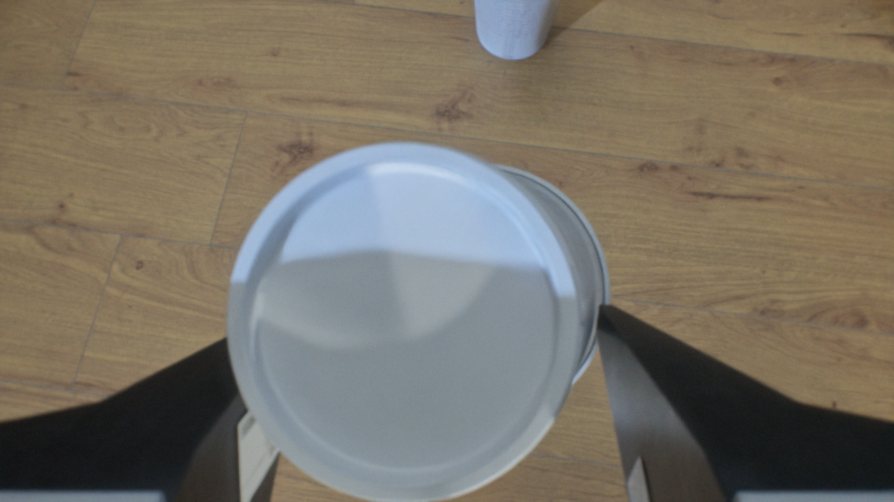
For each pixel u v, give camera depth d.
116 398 0.087
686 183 0.392
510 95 0.412
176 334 0.358
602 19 0.432
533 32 0.395
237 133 0.401
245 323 0.086
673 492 0.084
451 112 0.407
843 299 0.368
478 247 0.085
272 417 0.085
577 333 0.080
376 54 0.422
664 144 0.401
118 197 0.386
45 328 0.359
